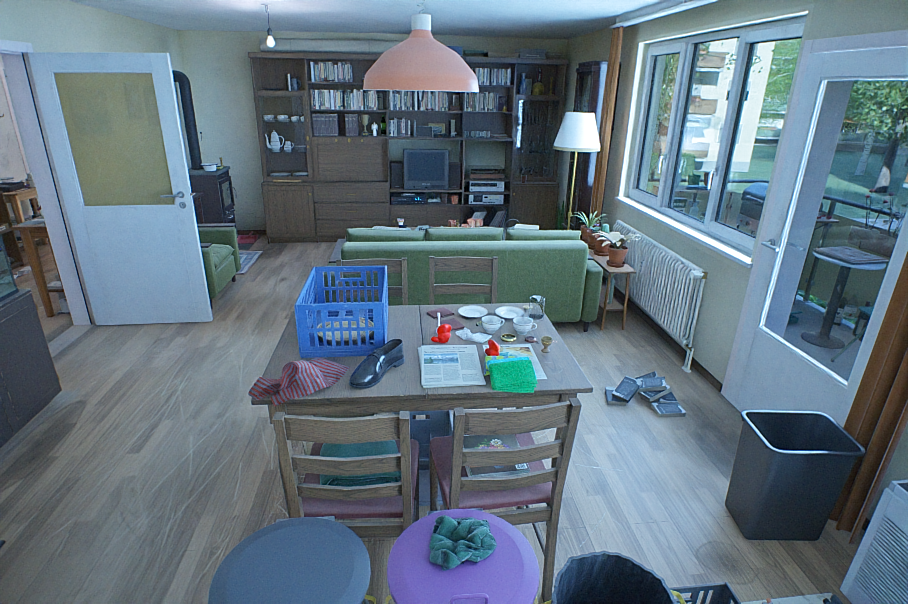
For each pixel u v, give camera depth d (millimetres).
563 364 2098
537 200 6445
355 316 2060
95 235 3810
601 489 2495
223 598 1169
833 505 2112
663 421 3027
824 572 2054
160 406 3067
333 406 1919
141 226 3831
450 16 4554
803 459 2012
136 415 2976
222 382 3337
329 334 2219
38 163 3610
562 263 3850
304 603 1163
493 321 2396
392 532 1724
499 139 6140
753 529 2179
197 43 5843
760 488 2101
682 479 2566
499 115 6465
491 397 1971
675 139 4007
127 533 2178
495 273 2953
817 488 2073
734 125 3303
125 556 2069
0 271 5100
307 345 2088
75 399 3111
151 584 1954
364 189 6187
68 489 2407
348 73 5917
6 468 2524
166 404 3089
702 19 3429
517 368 1960
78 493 2385
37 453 2638
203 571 2017
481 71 6065
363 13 4458
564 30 5352
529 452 1625
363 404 1928
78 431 2820
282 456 1536
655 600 1405
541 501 1802
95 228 3791
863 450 1998
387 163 6122
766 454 2054
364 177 6254
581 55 5759
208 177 5757
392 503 1756
